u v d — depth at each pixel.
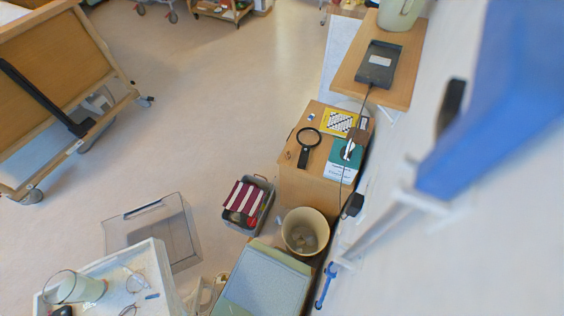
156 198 1.553
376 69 0.590
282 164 1.012
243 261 0.994
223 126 1.890
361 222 0.590
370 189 0.600
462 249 0.169
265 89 2.126
